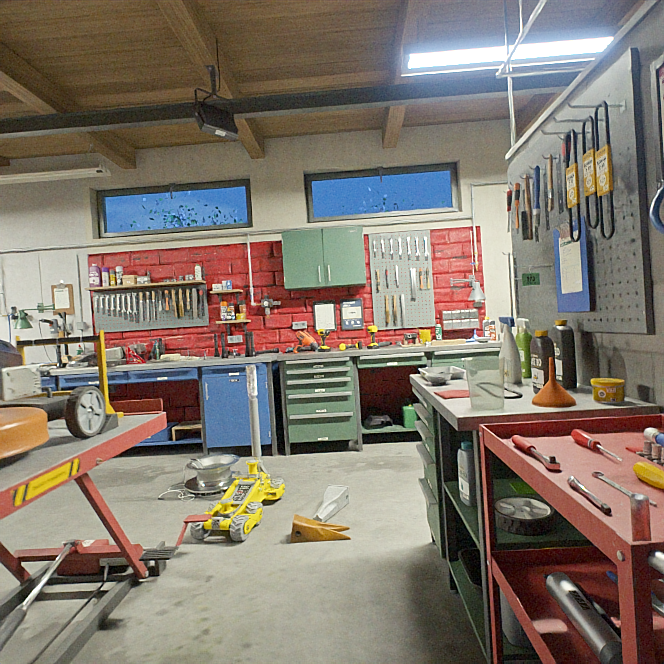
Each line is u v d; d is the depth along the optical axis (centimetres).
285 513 272.2
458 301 451.5
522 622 95.2
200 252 459.9
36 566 227.3
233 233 451.2
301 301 456.8
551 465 90.1
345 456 381.2
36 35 281.0
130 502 307.2
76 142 435.9
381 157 451.2
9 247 466.5
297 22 285.0
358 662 148.9
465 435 184.9
